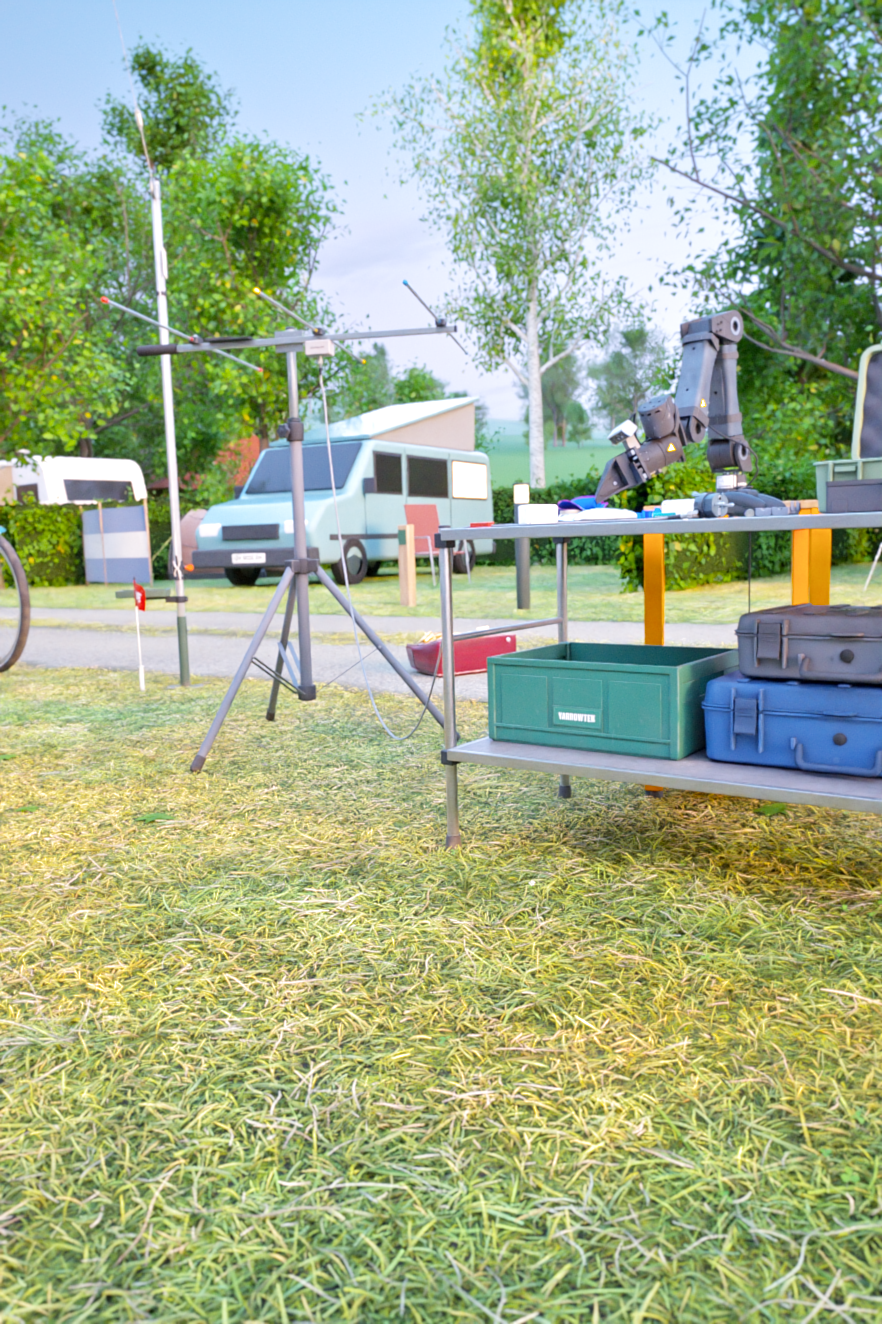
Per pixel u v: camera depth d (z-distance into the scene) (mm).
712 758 1670
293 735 3000
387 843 1933
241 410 24891
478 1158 948
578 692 1781
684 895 1611
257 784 2456
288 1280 801
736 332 2150
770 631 1593
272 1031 1189
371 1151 967
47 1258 834
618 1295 774
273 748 2898
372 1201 893
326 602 9386
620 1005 1228
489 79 19755
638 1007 1242
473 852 1879
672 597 9039
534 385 20981
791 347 16994
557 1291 780
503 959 1342
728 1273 788
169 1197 894
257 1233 856
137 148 32610
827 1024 1186
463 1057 1137
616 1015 1217
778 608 1682
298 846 1912
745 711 1605
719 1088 1035
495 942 1447
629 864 1783
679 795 2223
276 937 1501
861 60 15328
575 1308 762
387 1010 1256
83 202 25456
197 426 28310
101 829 2093
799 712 1569
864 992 1265
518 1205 882
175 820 2088
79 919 1600
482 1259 817
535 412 21021
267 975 1370
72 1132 1014
